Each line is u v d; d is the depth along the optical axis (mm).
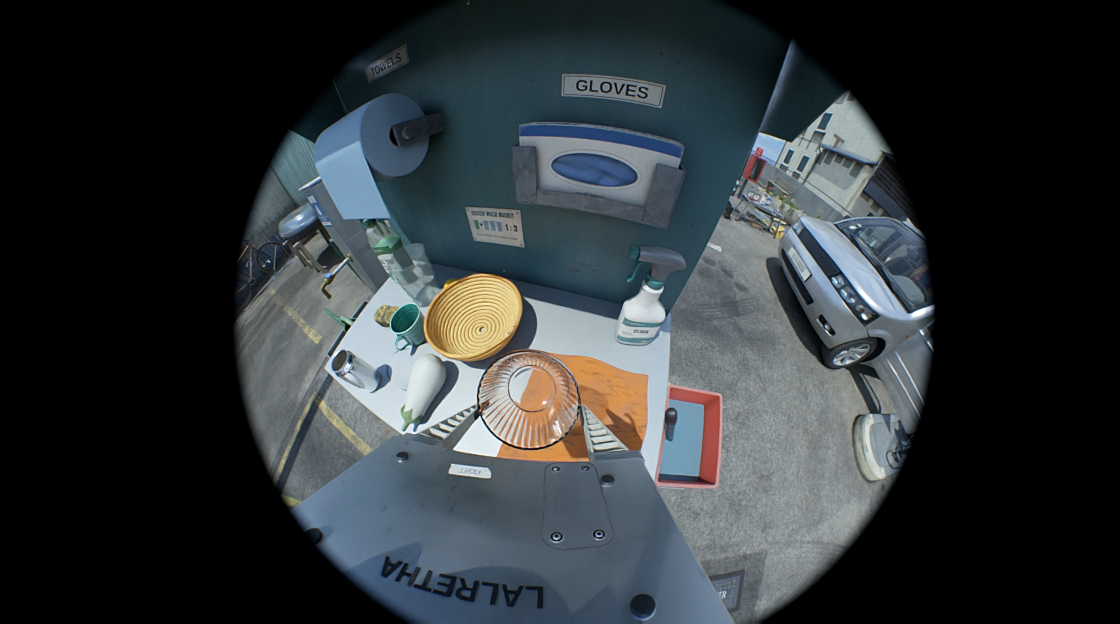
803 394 1361
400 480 54
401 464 63
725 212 3256
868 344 1075
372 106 138
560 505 60
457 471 70
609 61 168
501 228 459
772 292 2149
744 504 894
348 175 198
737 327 1760
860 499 661
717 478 497
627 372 466
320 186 372
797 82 91
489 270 591
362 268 702
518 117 256
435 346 366
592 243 445
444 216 457
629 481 74
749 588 519
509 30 136
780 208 3791
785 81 108
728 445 1153
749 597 476
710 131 212
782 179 5627
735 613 425
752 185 6142
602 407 418
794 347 1674
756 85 134
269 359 972
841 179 4206
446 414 374
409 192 404
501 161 328
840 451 988
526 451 355
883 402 1214
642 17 109
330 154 162
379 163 202
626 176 255
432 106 233
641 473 79
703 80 157
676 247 397
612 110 229
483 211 428
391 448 71
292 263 1962
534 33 141
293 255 2117
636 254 318
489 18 117
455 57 163
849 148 3530
